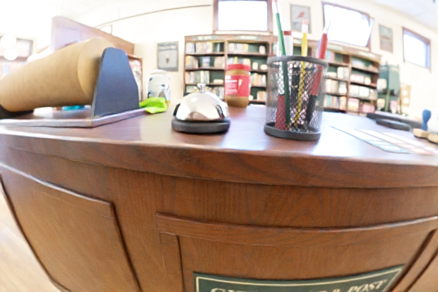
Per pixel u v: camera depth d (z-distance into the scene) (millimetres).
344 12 2867
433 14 1560
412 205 163
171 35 3704
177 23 3602
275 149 162
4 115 377
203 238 226
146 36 3799
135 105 395
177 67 3874
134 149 181
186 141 183
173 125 230
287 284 233
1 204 1110
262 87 3676
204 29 3550
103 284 360
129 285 312
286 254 221
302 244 202
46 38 4282
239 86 656
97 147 191
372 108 3051
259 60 3529
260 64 3549
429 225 155
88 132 221
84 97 289
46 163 267
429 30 2098
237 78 649
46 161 265
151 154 179
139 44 3882
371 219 183
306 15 3035
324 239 195
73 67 251
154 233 251
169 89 630
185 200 223
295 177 158
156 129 241
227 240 220
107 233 266
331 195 186
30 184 293
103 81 280
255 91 3728
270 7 3136
